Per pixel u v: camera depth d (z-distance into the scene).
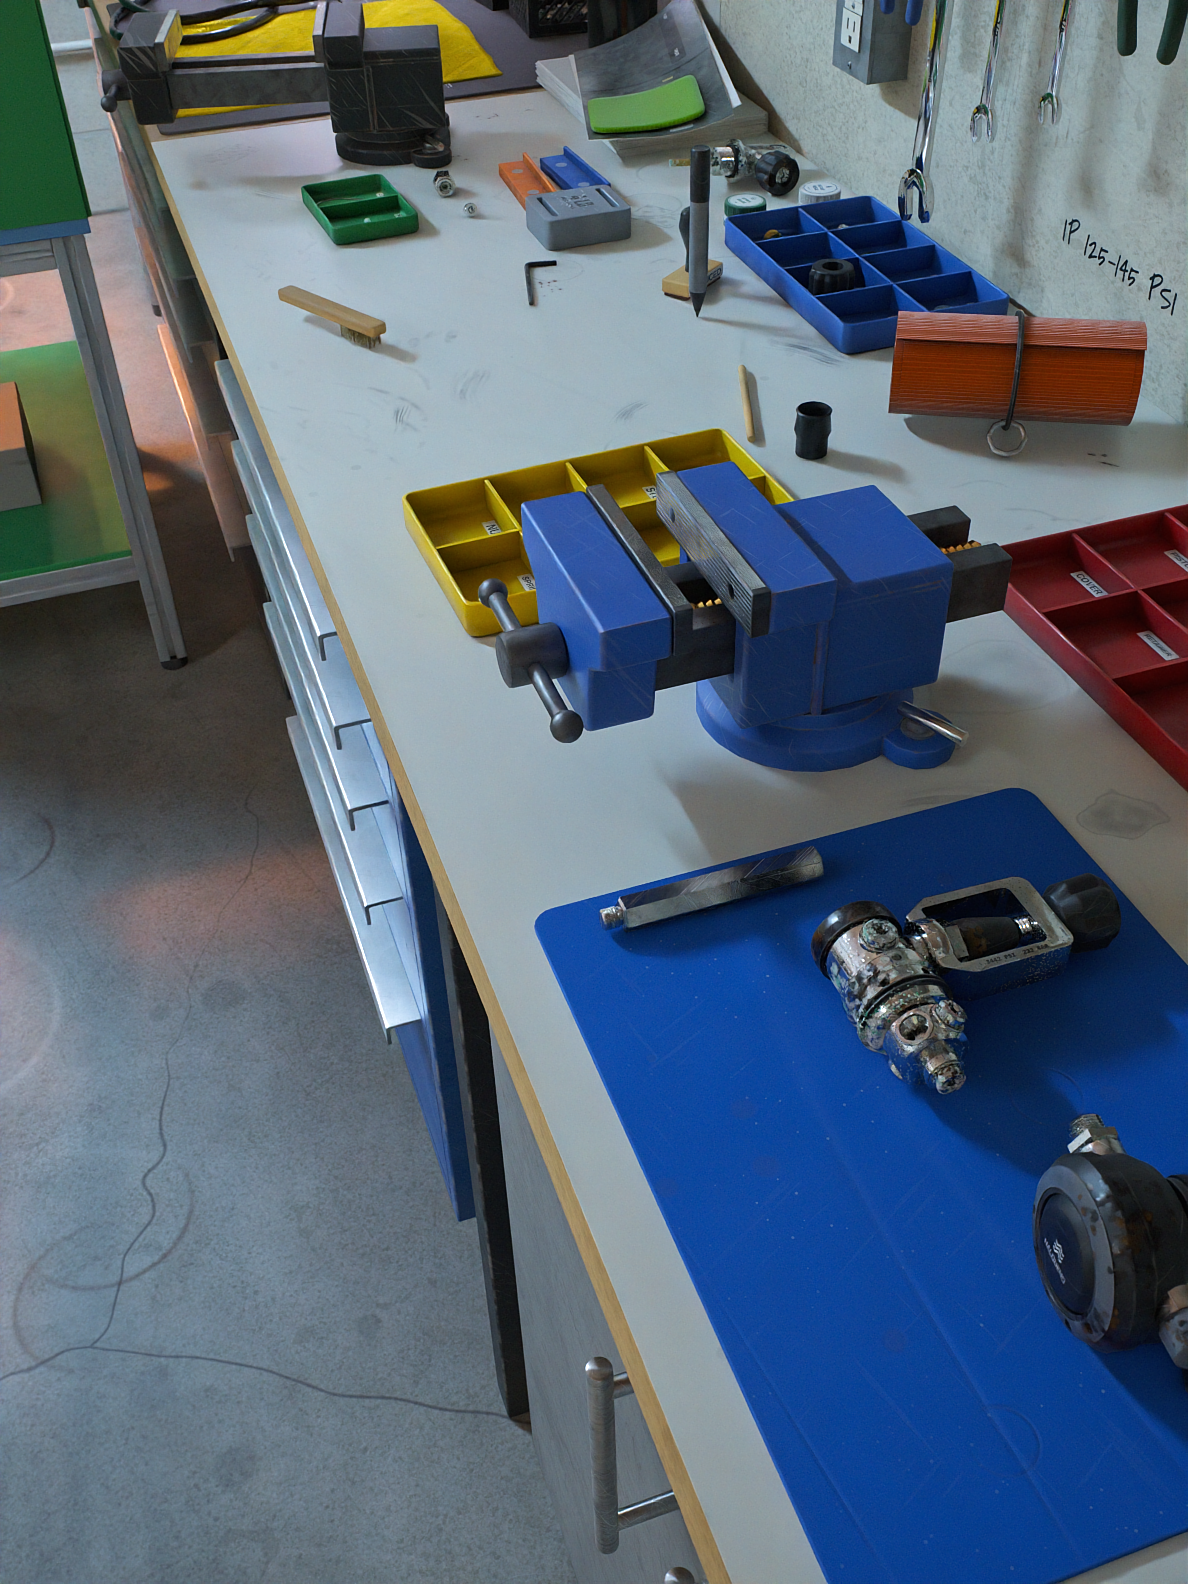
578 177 1.535
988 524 1.028
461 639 0.942
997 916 0.728
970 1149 0.640
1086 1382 0.561
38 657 2.551
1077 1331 0.555
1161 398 1.147
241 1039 1.903
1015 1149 0.640
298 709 1.521
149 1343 1.592
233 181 1.589
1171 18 0.962
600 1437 0.687
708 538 0.777
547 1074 0.680
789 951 0.729
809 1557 0.520
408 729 0.874
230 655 2.540
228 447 2.137
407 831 1.203
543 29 1.953
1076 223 1.196
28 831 2.215
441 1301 1.619
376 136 1.606
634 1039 0.691
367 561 1.015
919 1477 0.536
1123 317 1.168
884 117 1.432
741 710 0.808
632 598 0.740
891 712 0.846
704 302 1.322
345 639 0.979
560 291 1.349
